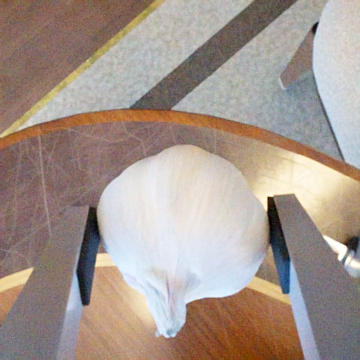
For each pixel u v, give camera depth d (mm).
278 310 367
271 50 1118
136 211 175
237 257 175
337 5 656
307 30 1115
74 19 1140
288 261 167
